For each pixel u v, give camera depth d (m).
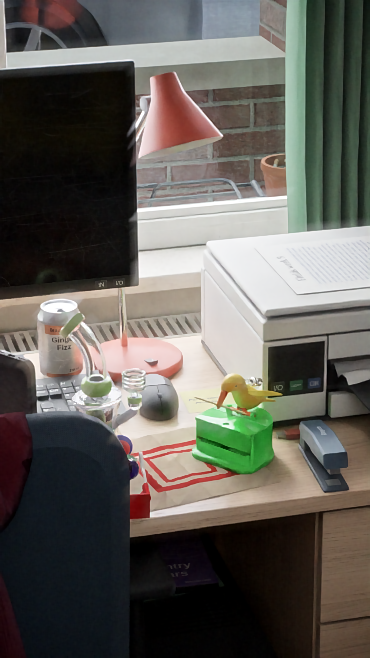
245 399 2.309
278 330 2.365
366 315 2.392
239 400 2.310
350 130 2.754
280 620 2.501
